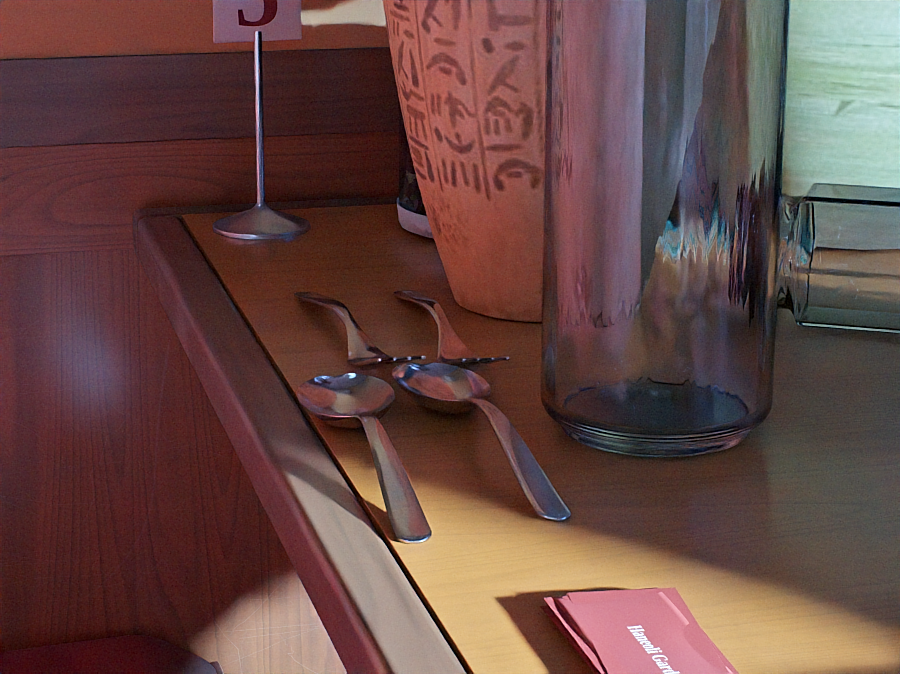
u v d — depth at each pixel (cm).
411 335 108.7
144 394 142.7
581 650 70.6
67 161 137.2
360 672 73.3
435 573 77.8
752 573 77.9
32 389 140.7
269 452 91.0
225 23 127.7
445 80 106.0
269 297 115.9
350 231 131.3
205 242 128.3
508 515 83.6
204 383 108.2
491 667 70.0
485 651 71.2
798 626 73.3
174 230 131.3
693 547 80.4
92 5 135.3
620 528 82.3
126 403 142.5
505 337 108.4
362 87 140.4
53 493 142.9
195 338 110.6
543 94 104.2
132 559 145.4
